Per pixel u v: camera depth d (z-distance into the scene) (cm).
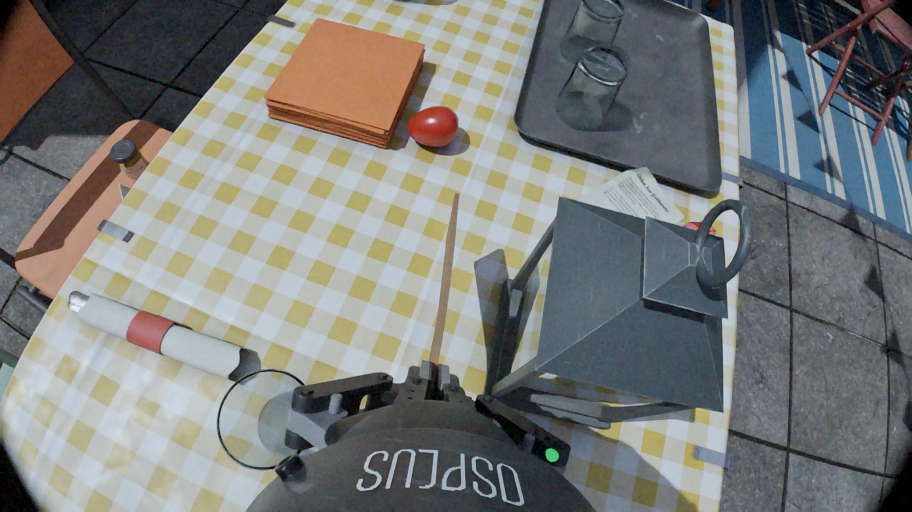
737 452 115.9
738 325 133.8
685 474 43.2
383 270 49.2
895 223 164.0
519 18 71.6
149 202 49.2
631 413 36.9
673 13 77.3
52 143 132.2
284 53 61.9
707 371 26.5
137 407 39.5
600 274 27.8
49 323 41.3
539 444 18.9
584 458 42.9
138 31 158.6
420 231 51.9
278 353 43.8
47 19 65.1
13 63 61.8
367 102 55.0
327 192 52.7
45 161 129.0
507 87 64.1
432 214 53.1
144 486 36.6
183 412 40.1
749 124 175.5
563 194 56.8
